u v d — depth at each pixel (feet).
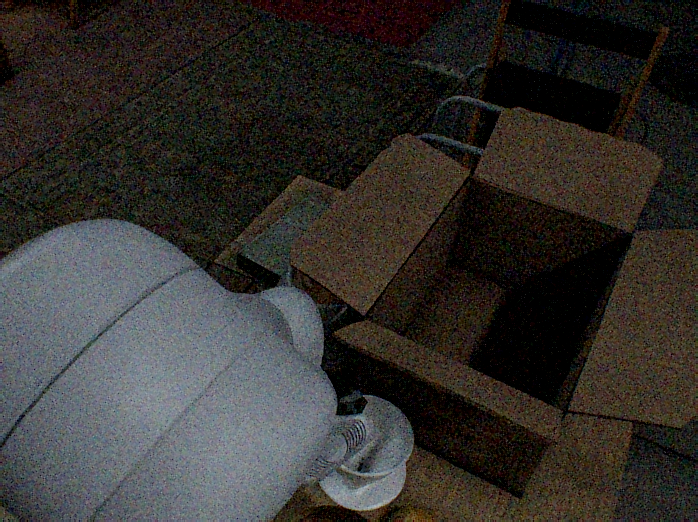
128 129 8.780
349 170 5.121
